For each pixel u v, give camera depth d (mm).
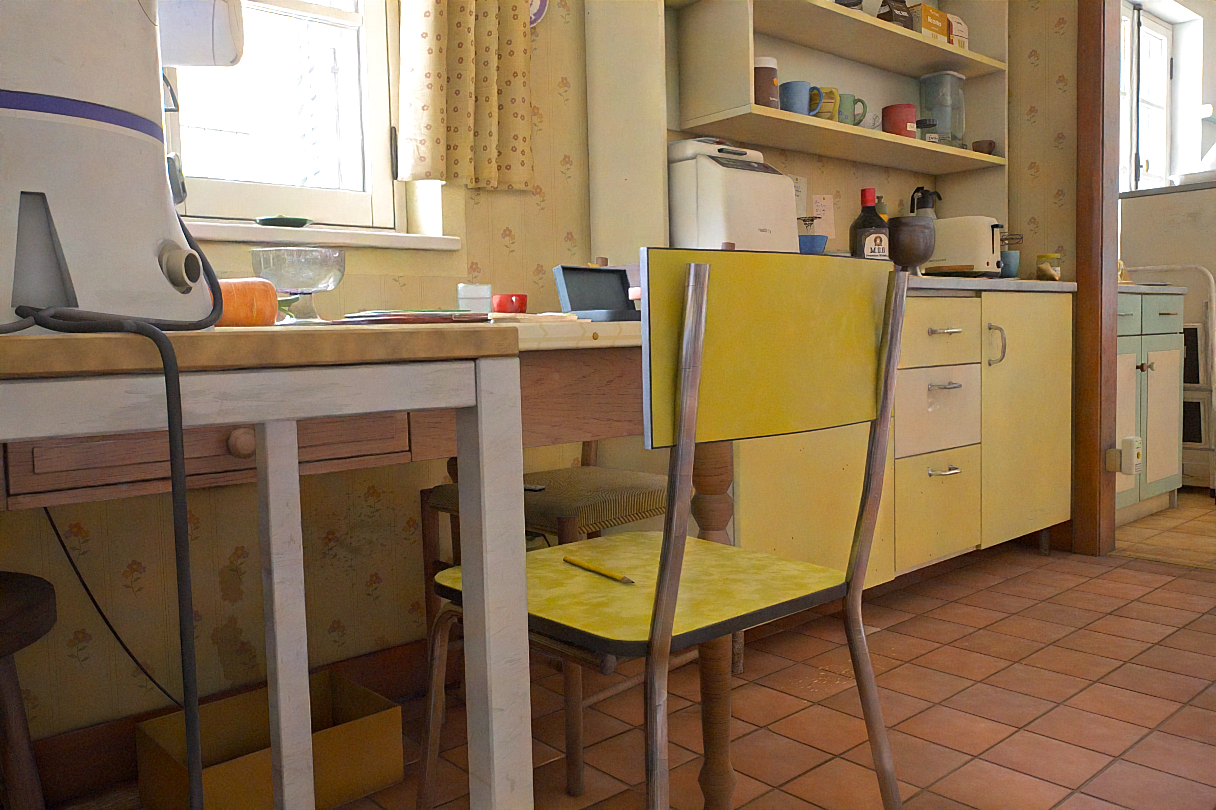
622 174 2139
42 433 373
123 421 390
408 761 1648
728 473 1349
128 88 497
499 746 508
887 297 977
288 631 783
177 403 366
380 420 1006
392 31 2039
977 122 3112
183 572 370
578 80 2200
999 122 3056
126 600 1597
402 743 1722
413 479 1950
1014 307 2689
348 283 1841
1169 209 3975
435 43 1843
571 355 1178
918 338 2361
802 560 2080
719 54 2290
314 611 1818
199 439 884
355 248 1849
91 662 1565
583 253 2227
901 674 2000
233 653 1719
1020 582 2688
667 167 2079
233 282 1060
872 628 2310
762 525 1986
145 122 511
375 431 1002
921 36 2699
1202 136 4955
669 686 1966
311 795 800
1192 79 4949
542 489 1724
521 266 2111
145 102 511
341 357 446
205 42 973
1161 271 4013
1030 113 3036
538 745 1699
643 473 1872
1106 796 1463
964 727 1727
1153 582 2651
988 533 2633
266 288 1075
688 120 2381
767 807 1456
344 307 1838
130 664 1605
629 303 1452
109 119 485
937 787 1506
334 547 1841
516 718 514
